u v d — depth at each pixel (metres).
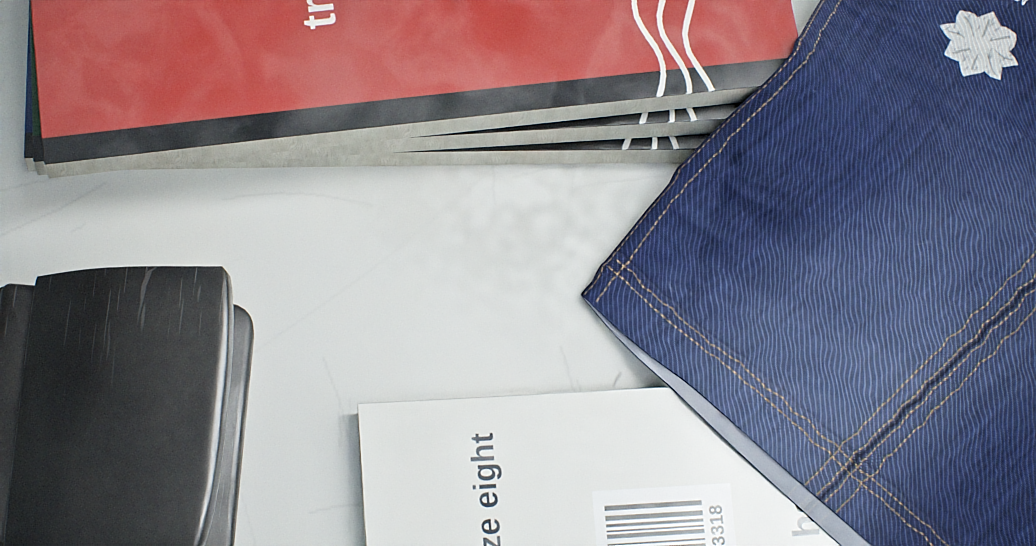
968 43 1.028
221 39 0.959
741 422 0.958
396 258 0.987
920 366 0.972
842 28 0.999
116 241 0.981
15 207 0.982
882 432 0.962
